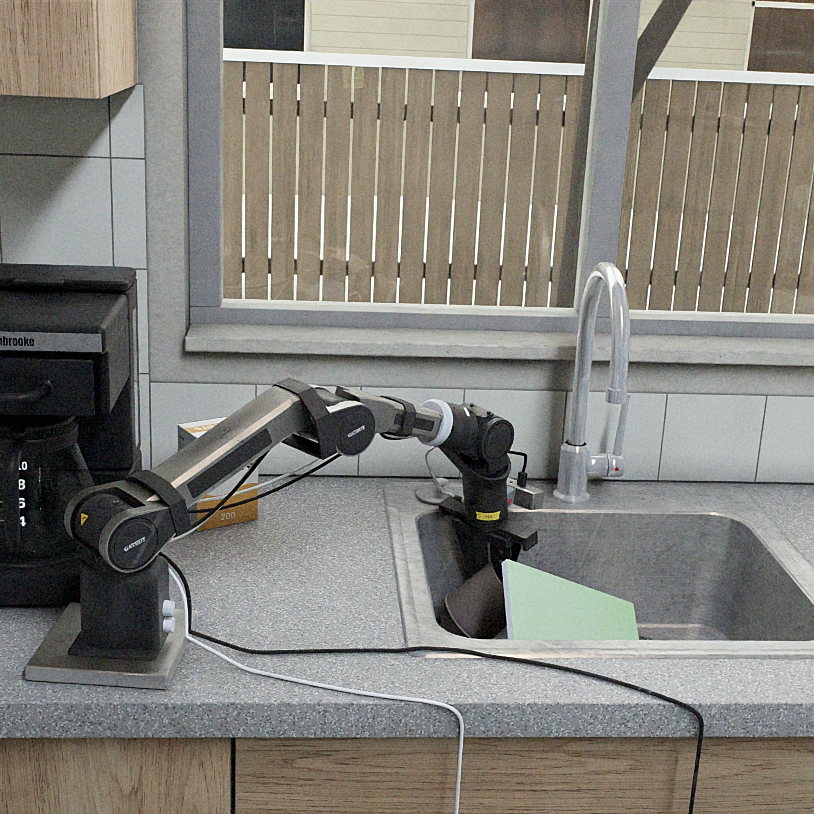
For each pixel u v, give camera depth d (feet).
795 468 6.079
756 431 6.005
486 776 4.261
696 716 4.096
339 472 5.914
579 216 20.487
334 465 5.902
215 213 5.723
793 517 5.687
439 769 4.239
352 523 5.392
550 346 5.741
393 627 4.491
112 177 5.420
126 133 5.367
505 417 5.891
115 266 4.989
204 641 4.330
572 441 5.674
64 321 4.280
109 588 4.048
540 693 4.095
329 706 3.985
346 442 4.487
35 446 4.431
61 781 4.148
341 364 5.765
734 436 6.005
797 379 5.951
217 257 5.786
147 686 4.006
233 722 3.978
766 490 6.008
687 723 4.101
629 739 4.258
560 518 5.636
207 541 5.143
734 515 5.659
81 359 4.428
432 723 4.032
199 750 4.150
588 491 5.867
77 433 4.596
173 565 4.281
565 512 5.631
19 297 4.595
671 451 6.005
